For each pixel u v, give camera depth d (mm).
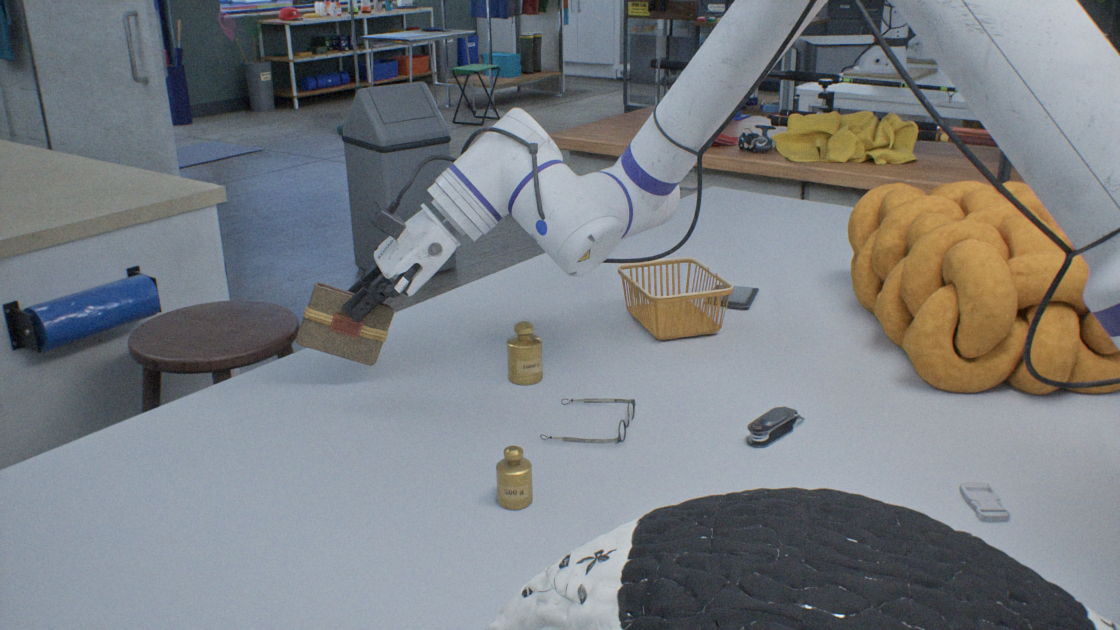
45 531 1080
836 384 1390
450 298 1746
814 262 1897
